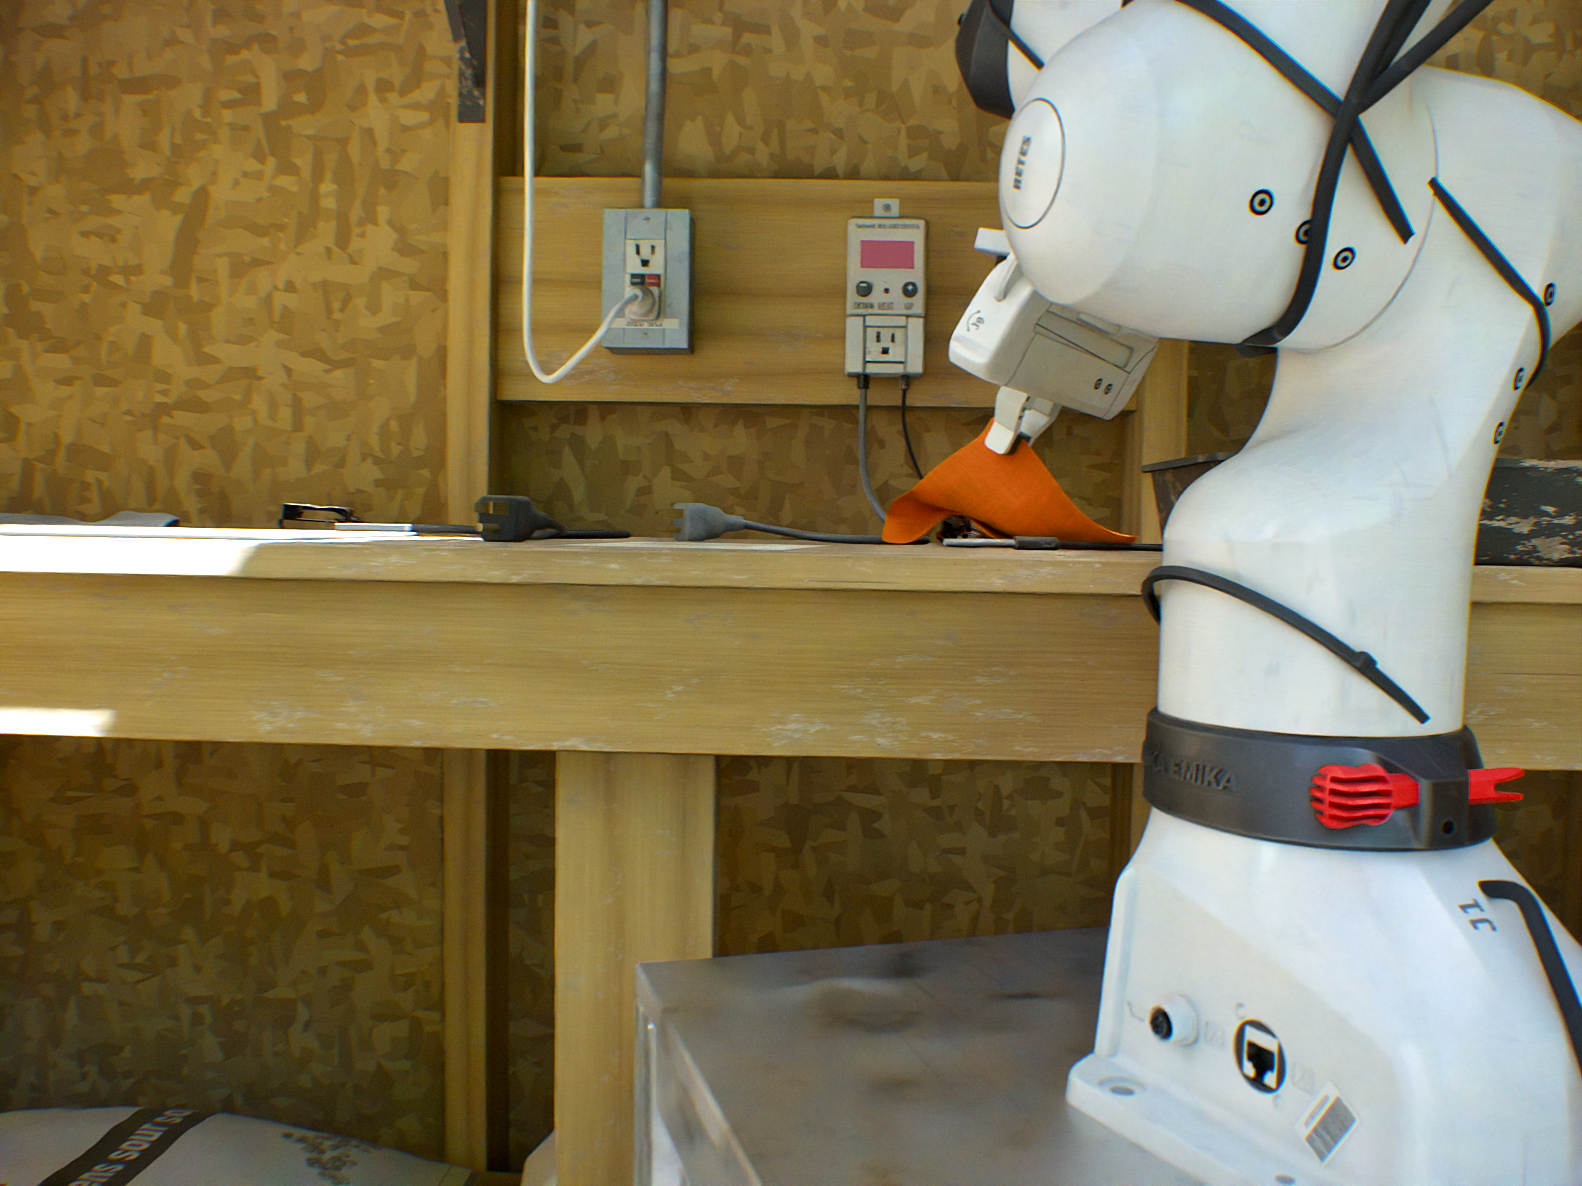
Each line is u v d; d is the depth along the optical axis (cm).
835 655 70.4
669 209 113.3
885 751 70.6
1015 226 46.5
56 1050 131.0
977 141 124.5
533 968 129.3
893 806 127.7
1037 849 127.5
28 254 127.2
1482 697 69.7
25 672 71.6
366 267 126.5
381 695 71.2
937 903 128.0
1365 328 47.9
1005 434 92.1
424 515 127.5
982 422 125.7
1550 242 46.7
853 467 126.2
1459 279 46.1
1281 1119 42.9
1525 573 67.3
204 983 130.3
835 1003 58.7
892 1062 52.3
